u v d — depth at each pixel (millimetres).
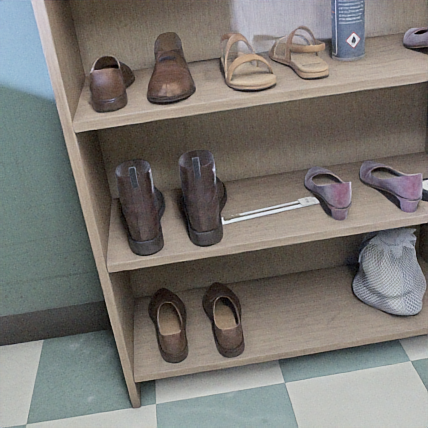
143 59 1299
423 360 1407
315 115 1403
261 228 1242
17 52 1275
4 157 1384
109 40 1272
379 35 1328
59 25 1060
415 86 1394
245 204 1341
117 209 1393
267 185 1411
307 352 1355
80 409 1400
